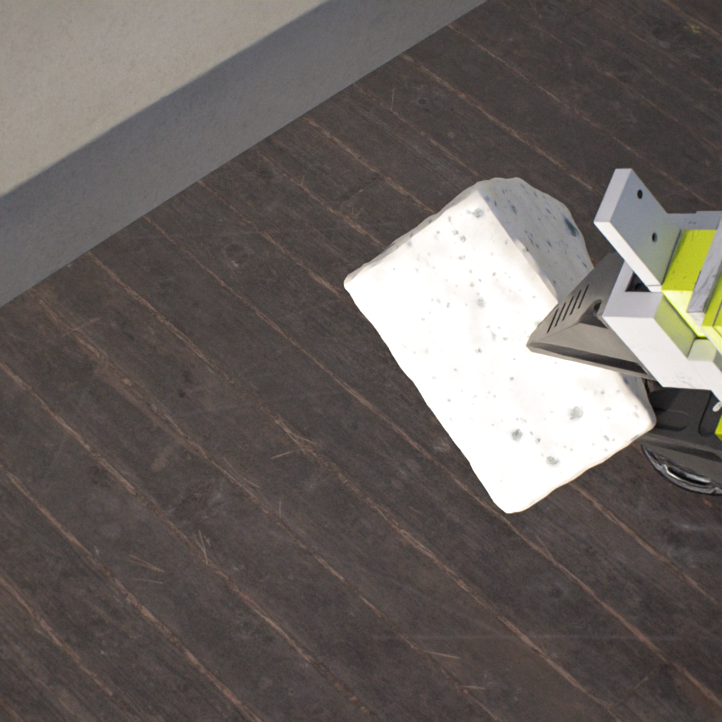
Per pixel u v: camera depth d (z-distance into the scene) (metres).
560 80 1.187
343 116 1.165
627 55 1.203
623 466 0.997
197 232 1.103
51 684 0.913
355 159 1.141
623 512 0.978
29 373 1.036
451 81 1.185
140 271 1.084
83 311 1.064
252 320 1.060
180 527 0.972
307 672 0.918
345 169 1.136
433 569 0.956
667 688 0.912
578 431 0.678
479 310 0.674
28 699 0.907
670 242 0.587
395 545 0.966
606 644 0.928
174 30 1.202
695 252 0.584
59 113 1.171
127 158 1.246
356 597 0.946
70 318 1.061
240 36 1.253
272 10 1.261
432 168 1.136
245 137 1.326
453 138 1.153
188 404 1.023
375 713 0.904
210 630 0.933
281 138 1.152
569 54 1.203
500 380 0.681
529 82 1.185
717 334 0.566
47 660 0.921
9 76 1.119
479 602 0.944
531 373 0.678
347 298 1.071
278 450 1.003
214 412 1.019
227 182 1.129
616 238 0.571
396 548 0.964
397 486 0.989
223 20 1.231
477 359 0.680
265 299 1.070
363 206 1.116
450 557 0.961
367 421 1.016
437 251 0.670
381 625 0.935
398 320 0.683
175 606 0.942
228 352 1.046
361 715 0.903
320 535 0.969
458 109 1.169
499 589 0.949
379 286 0.681
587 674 0.918
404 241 0.677
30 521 0.974
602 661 0.922
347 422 1.015
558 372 0.675
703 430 0.665
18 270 1.235
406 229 1.105
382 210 1.114
